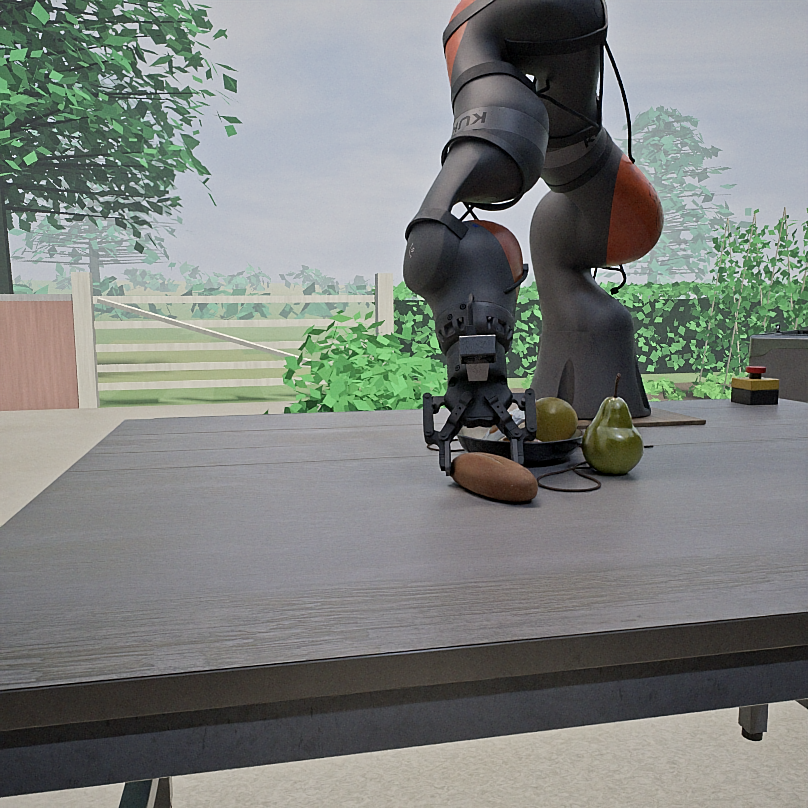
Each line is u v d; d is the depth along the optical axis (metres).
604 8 1.046
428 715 0.472
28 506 0.799
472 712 0.478
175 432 1.285
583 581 0.566
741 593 0.540
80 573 0.592
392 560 0.617
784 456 1.036
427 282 0.947
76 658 0.446
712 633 0.494
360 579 0.574
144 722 0.438
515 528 0.705
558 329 1.376
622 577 0.574
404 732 0.471
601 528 0.703
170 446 1.151
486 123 0.987
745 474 0.926
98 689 0.420
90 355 7.970
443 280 0.945
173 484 0.896
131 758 0.439
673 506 0.779
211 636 0.475
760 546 0.646
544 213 1.377
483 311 0.922
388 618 0.501
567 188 1.252
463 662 0.462
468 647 0.461
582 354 1.349
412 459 1.036
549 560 0.614
